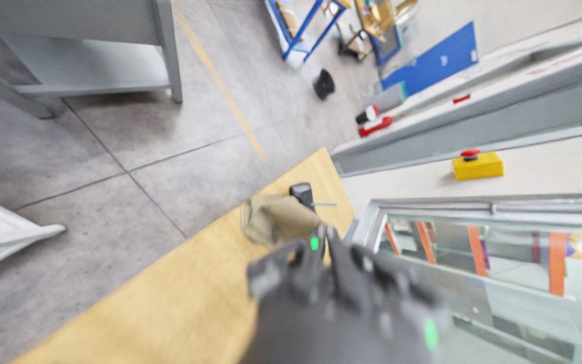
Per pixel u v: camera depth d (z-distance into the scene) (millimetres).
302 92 1954
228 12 1367
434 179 497
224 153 1150
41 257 593
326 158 426
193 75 1083
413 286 72
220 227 214
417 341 50
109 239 715
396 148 1396
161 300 163
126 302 146
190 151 1006
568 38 1231
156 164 873
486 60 2707
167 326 163
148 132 870
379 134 1613
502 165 364
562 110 767
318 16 2616
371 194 611
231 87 1274
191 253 187
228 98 1240
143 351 149
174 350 163
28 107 573
